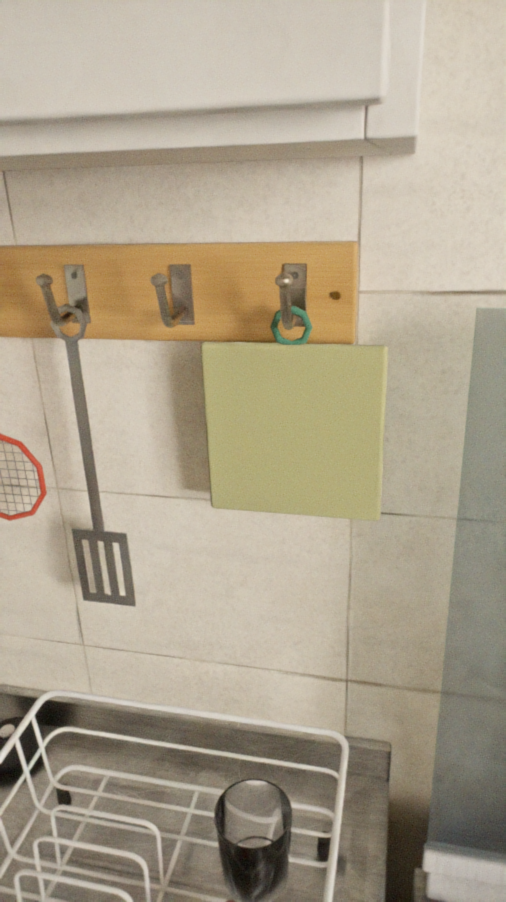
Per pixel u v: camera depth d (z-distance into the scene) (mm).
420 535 597
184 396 595
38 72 216
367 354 498
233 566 657
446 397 543
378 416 515
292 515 619
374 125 219
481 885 623
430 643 641
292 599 657
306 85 200
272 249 511
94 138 240
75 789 687
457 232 492
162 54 205
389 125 218
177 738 751
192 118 230
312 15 192
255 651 693
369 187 493
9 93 220
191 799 694
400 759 707
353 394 513
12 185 554
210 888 611
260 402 533
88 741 769
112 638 732
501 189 475
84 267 551
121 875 627
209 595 678
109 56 209
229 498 575
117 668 748
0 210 565
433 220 492
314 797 690
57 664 767
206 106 209
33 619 747
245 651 697
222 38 200
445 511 583
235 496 572
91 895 610
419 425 557
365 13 189
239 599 671
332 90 199
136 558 680
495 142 464
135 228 545
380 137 220
